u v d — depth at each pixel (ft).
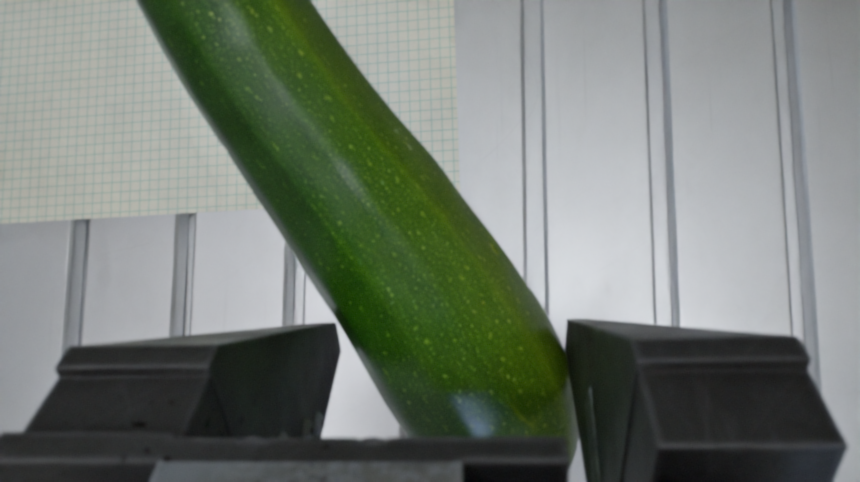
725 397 0.330
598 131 1.047
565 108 1.059
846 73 1.008
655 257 1.050
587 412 0.516
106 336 1.114
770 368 0.342
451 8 1.104
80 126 1.168
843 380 0.956
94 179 1.152
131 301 1.116
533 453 0.297
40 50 1.198
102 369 0.363
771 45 1.029
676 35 1.050
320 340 0.599
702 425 0.317
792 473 0.315
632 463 0.366
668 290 1.041
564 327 1.017
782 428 0.313
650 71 1.088
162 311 1.106
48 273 1.142
